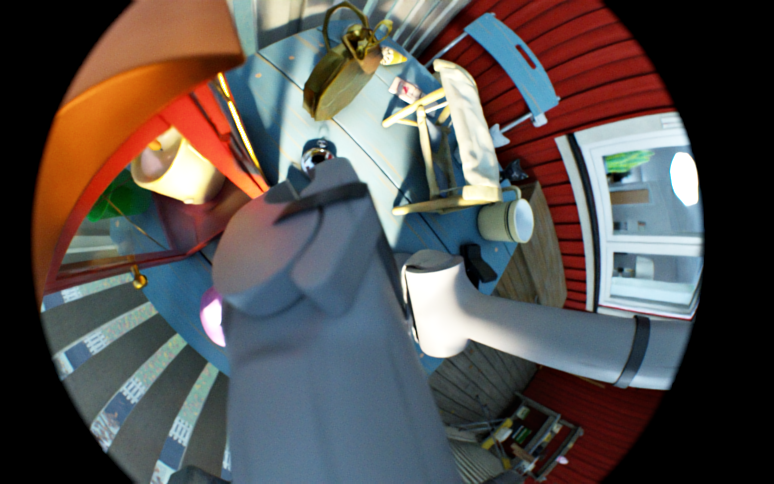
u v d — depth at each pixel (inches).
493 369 60.01
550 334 3.45
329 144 10.73
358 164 11.33
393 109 12.02
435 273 7.04
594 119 17.04
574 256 41.71
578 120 20.71
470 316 6.03
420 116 9.46
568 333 3.01
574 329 2.92
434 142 10.41
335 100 8.69
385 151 11.87
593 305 40.77
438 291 7.09
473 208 14.42
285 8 8.87
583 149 24.28
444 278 7.01
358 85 9.28
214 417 11.40
